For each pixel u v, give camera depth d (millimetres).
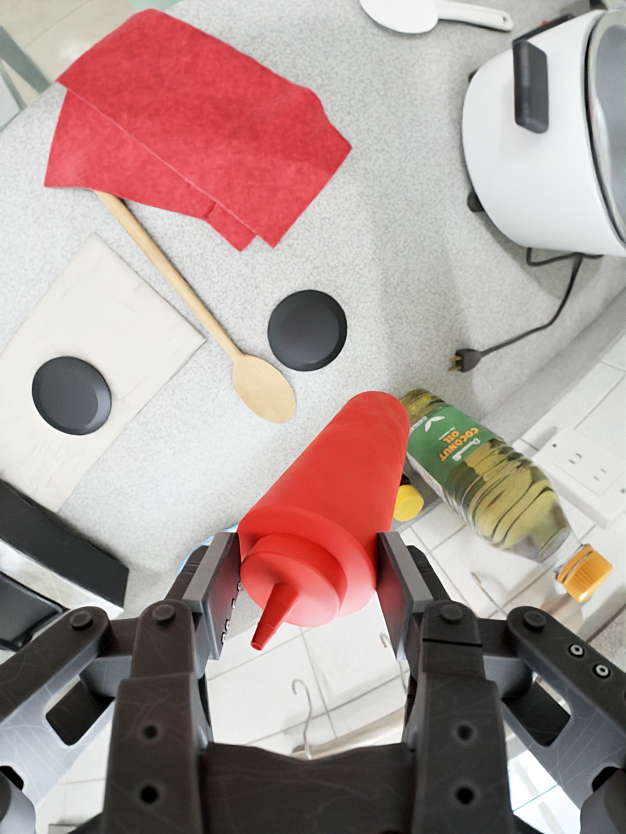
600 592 219
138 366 270
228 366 298
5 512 247
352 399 225
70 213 196
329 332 301
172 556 389
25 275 204
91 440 287
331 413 355
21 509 268
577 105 121
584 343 402
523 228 249
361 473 123
